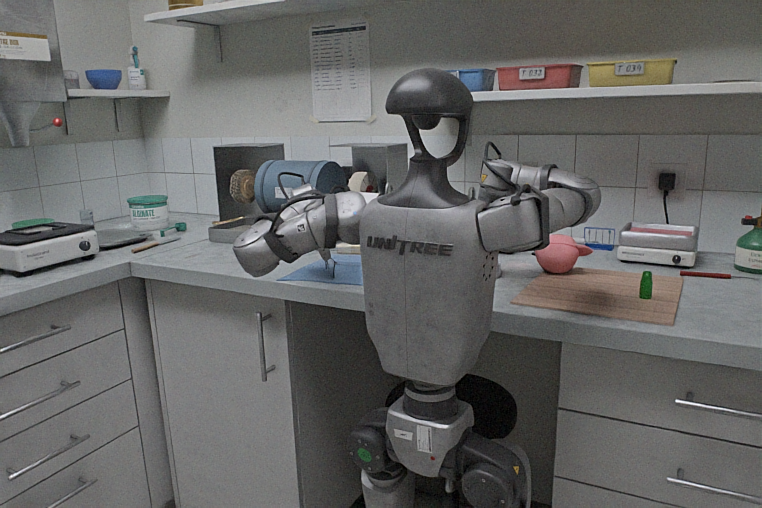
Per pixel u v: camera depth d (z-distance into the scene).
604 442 1.041
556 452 1.089
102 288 1.470
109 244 1.609
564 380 1.050
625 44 1.394
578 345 1.023
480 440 0.976
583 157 1.491
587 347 1.017
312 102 1.844
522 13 1.489
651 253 1.291
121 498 1.576
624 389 1.002
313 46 1.791
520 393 1.733
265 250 0.979
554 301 1.068
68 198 1.974
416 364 0.928
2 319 1.253
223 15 1.754
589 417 1.043
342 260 1.424
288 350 1.351
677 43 1.342
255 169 1.775
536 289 1.142
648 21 1.360
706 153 1.359
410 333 0.916
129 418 1.578
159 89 2.141
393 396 1.477
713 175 1.362
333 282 1.241
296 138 1.894
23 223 1.745
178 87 2.095
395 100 0.840
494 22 1.527
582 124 1.482
